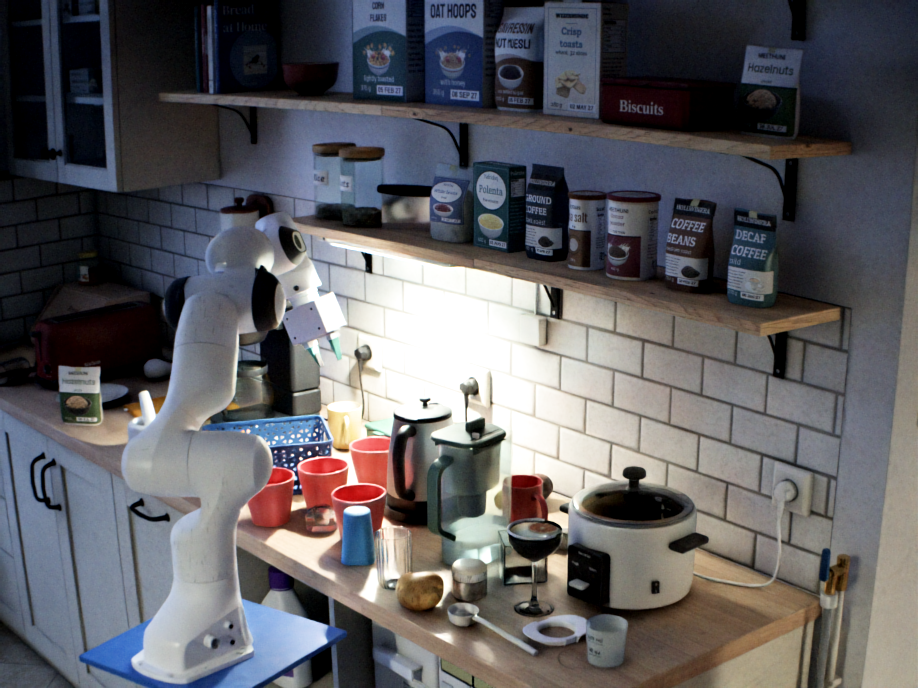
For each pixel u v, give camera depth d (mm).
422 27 2661
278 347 3232
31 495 3653
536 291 2761
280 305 2331
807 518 2407
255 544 2658
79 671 3702
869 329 2197
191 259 3814
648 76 2291
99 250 4266
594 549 2312
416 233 2817
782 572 2486
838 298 2226
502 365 2914
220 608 2271
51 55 3494
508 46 2439
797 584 2468
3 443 3706
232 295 2298
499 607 2376
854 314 2211
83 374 3298
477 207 2635
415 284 3066
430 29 2588
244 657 2300
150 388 3639
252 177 3461
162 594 3134
